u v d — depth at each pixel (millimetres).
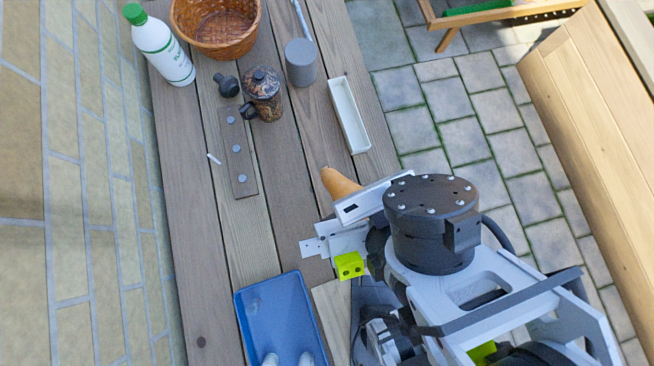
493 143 1590
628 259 1344
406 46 1707
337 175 406
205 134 654
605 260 1457
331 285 584
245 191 614
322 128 677
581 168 1471
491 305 128
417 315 155
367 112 695
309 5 762
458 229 142
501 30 1789
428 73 1672
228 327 561
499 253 171
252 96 549
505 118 1635
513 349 158
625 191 1290
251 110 676
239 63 705
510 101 1665
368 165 662
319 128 677
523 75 1683
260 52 716
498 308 127
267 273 590
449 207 151
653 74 1092
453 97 1645
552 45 1465
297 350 555
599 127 1336
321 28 746
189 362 541
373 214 259
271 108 603
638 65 1120
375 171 660
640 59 1109
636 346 1374
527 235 1475
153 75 681
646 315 1317
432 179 187
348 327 567
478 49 1740
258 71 535
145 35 522
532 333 164
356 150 634
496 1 1763
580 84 1375
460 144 1574
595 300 1415
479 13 1454
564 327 139
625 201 1300
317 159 658
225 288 578
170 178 624
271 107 599
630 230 1306
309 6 761
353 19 1730
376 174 658
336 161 660
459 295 170
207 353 547
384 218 265
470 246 148
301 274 573
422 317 147
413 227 155
